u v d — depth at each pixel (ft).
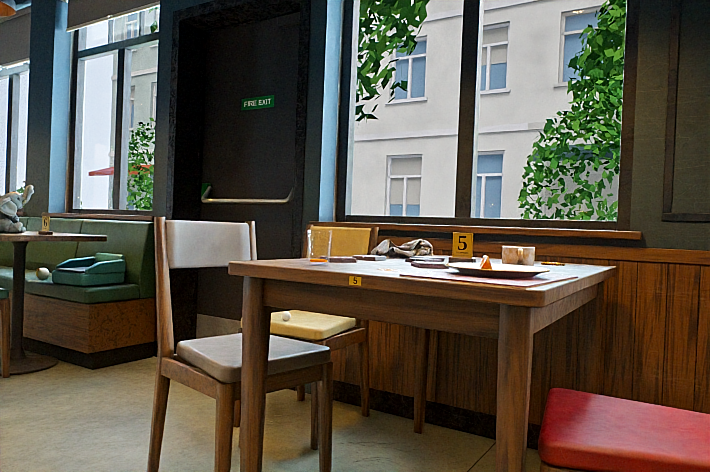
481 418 7.376
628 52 6.934
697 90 6.115
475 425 7.420
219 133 11.113
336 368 8.665
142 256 10.658
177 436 6.956
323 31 8.902
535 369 7.013
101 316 9.932
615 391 6.511
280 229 10.216
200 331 11.328
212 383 4.948
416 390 7.406
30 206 13.706
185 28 10.896
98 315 9.880
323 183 8.969
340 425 7.577
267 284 4.437
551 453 3.323
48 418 7.399
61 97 13.419
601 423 3.681
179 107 10.846
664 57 6.292
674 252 6.193
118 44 12.650
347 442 6.982
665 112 6.279
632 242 6.443
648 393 6.325
